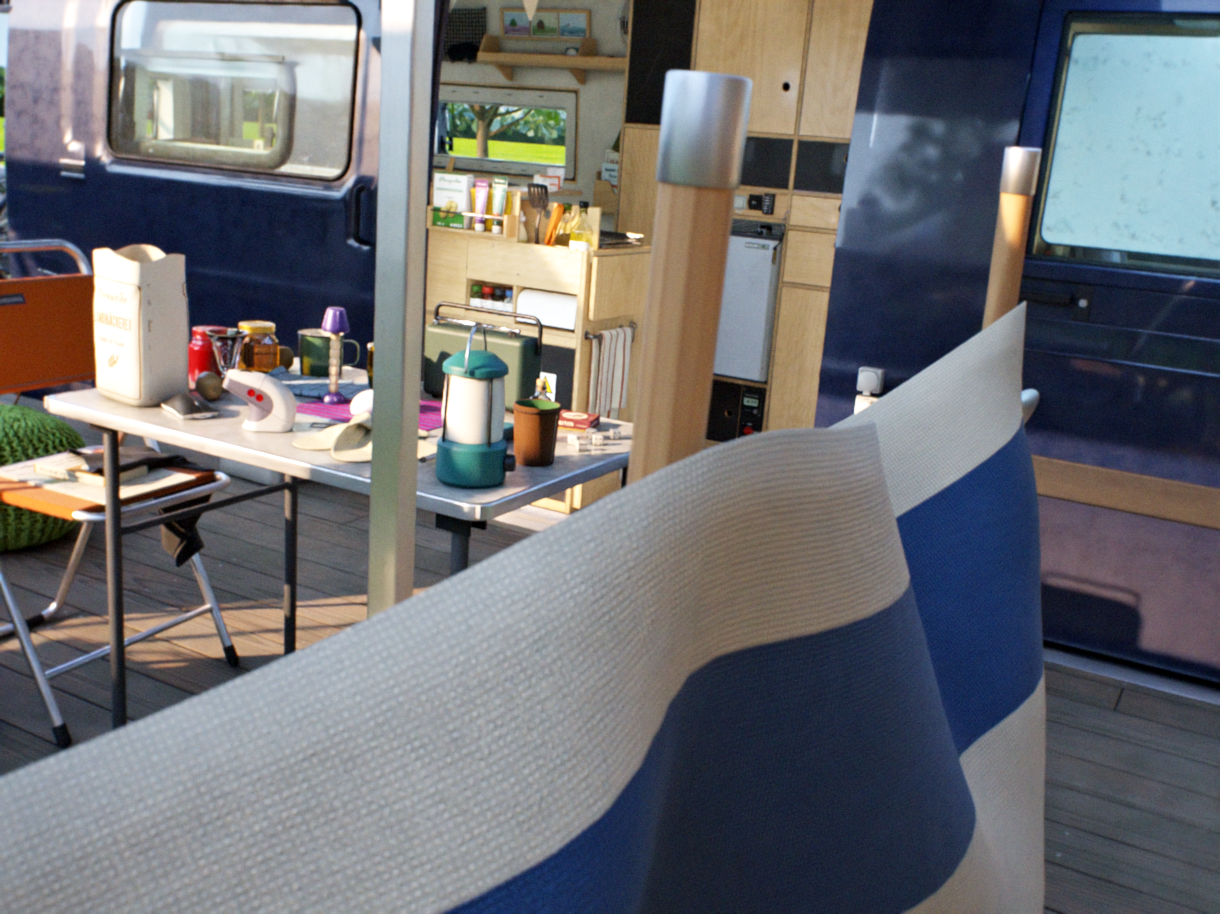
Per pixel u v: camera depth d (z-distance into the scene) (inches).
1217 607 115.17
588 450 76.81
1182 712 111.34
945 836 21.56
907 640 19.77
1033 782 29.59
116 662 85.42
